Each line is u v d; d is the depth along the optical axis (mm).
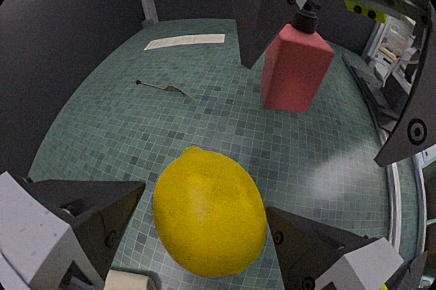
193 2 456
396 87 177
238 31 80
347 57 338
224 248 65
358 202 161
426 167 394
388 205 145
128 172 204
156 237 161
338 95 270
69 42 242
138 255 147
